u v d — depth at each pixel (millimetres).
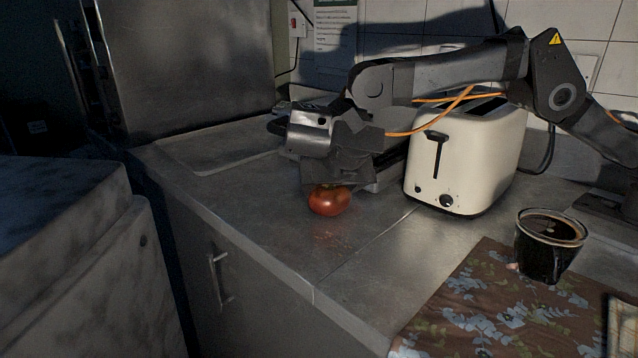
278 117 839
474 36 828
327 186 635
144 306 712
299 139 455
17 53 3331
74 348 521
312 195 625
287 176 807
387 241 574
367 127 478
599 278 489
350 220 633
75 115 3822
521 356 379
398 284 483
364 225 617
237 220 637
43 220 516
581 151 737
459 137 576
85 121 1439
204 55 1121
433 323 421
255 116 1210
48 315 474
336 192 620
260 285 632
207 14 1088
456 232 595
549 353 382
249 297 688
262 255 565
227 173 826
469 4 814
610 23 651
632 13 626
